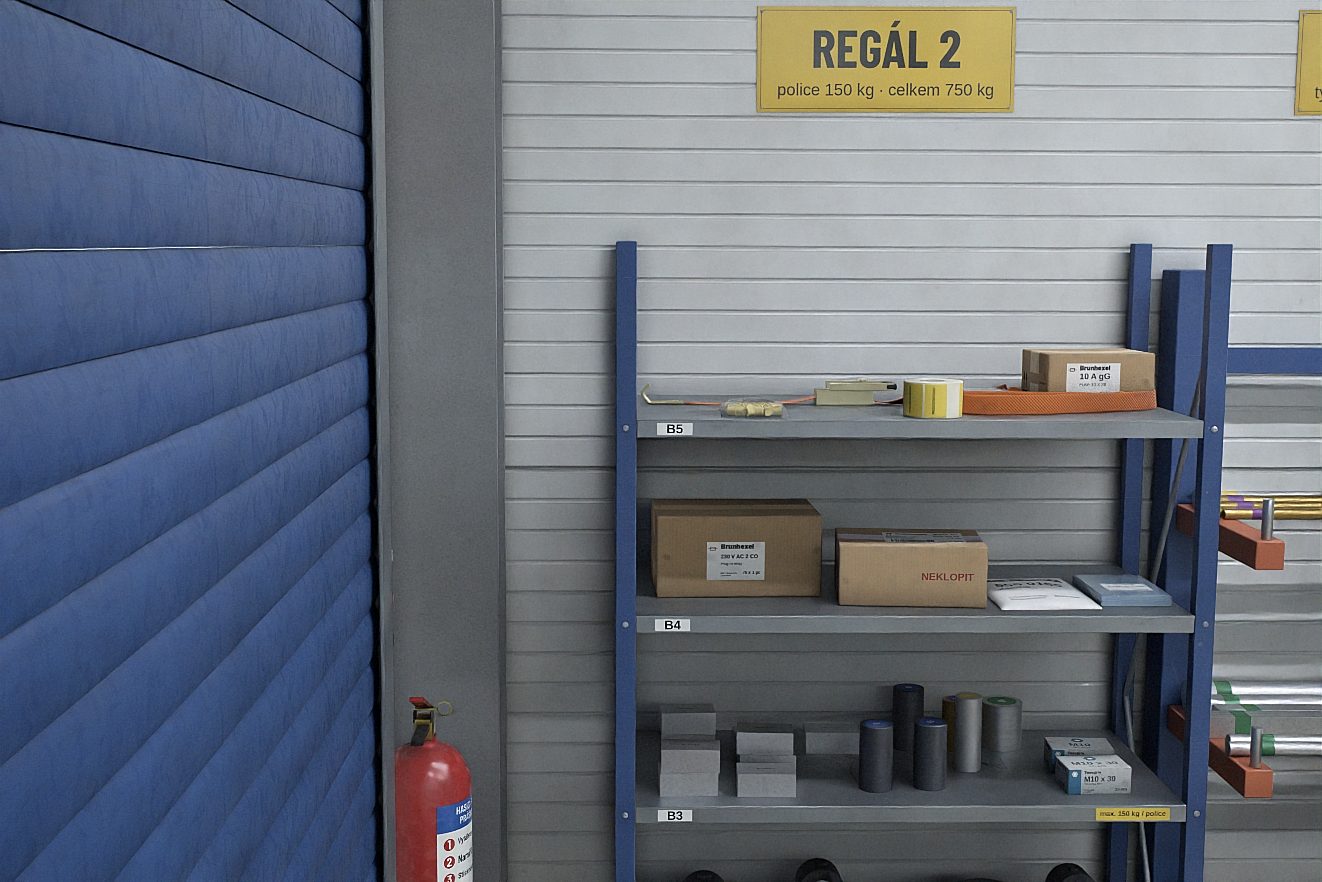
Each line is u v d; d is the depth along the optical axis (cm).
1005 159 320.1
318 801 199.4
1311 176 322.1
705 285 321.6
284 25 179.0
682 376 323.9
